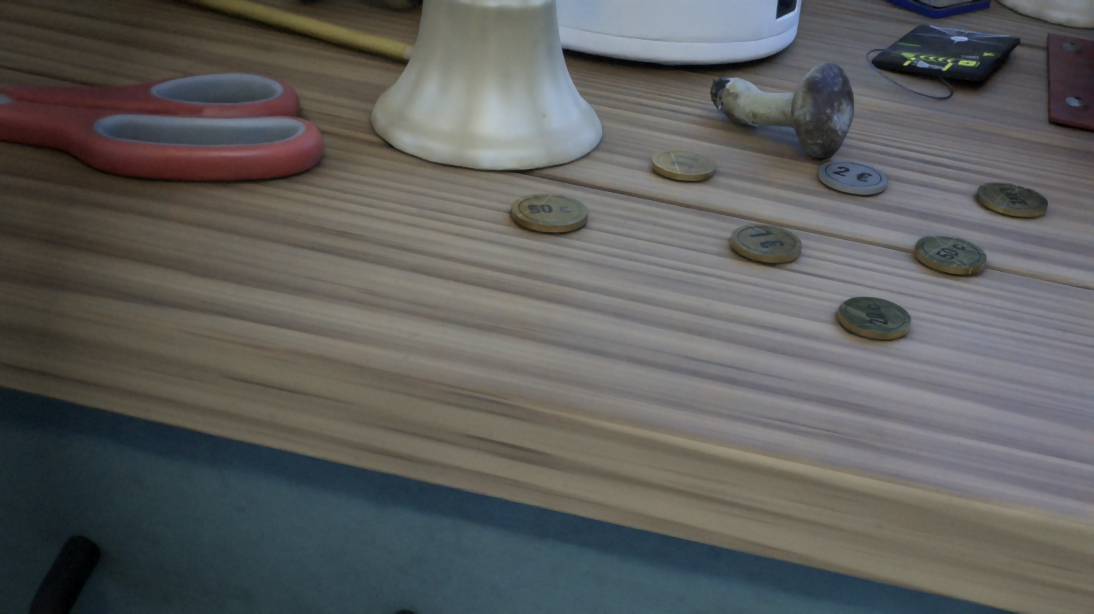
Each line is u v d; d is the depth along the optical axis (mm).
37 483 396
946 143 522
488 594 388
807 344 365
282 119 418
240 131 413
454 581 388
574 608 385
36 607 377
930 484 315
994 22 693
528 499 335
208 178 394
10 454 391
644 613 382
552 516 368
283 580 400
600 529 368
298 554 393
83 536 404
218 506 388
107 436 381
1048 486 322
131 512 396
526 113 439
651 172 453
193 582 407
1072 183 504
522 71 436
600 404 324
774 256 403
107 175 391
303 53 503
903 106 554
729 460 318
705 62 545
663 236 411
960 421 342
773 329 370
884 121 533
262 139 417
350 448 336
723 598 374
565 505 334
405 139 435
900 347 372
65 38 480
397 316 346
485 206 411
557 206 411
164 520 395
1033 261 436
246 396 333
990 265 430
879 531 322
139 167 388
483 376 327
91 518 400
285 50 503
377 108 450
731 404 333
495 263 379
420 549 383
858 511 320
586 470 327
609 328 357
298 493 380
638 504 330
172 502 390
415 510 376
